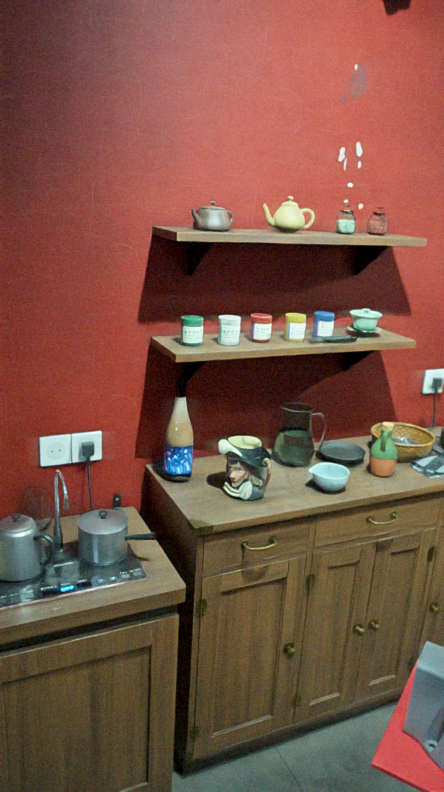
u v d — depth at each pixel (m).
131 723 1.645
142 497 1.946
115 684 1.583
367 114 1.863
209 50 1.620
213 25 1.606
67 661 1.492
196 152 1.687
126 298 1.731
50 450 1.765
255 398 2.007
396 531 1.903
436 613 2.066
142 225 1.687
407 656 2.114
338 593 1.891
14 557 1.504
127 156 1.617
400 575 1.983
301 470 1.937
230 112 1.692
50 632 1.436
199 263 1.716
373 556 1.894
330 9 1.719
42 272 1.617
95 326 1.719
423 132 1.963
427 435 2.126
